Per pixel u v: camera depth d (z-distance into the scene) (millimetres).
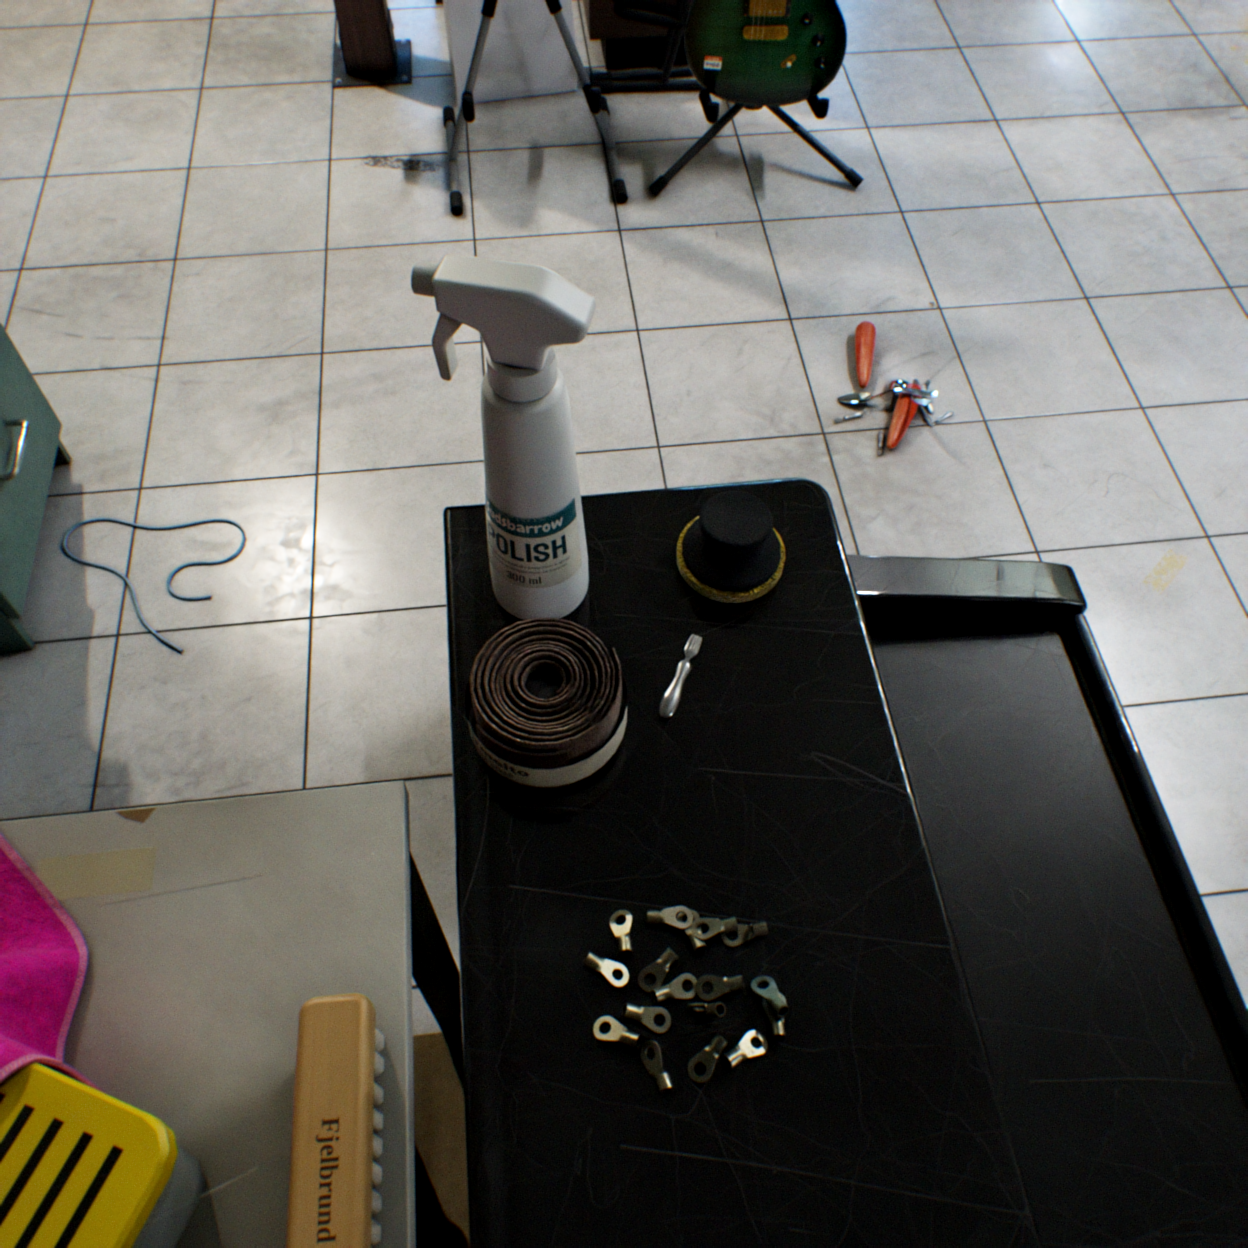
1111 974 705
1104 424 2040
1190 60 2702
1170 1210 630
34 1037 510
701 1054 533
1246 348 2155
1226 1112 667
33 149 2444
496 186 2396
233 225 2313
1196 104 2600
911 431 2024
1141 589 1838
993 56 2699
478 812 605
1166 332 2176
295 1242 435
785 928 572
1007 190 2414
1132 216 2371
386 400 2047
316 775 1634
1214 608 1820
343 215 2336
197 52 2660
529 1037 541
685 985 556
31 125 2492
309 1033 478
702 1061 532
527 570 625
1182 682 1742
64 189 2370
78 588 1809
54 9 2754
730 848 595
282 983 541
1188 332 2177
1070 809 768
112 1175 423
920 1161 513
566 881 584
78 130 2484
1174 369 2120
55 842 578
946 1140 518
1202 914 723
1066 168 2459
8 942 547
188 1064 520
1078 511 1927
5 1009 502
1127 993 699
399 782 600
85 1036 526
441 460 1970
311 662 1739
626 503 724
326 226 2317
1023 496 1944
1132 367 2122
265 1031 528
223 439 1990
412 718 1688
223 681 1718
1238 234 2343
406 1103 512
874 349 2138
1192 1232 626
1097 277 2262
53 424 1851
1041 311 2204
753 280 2242
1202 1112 665
